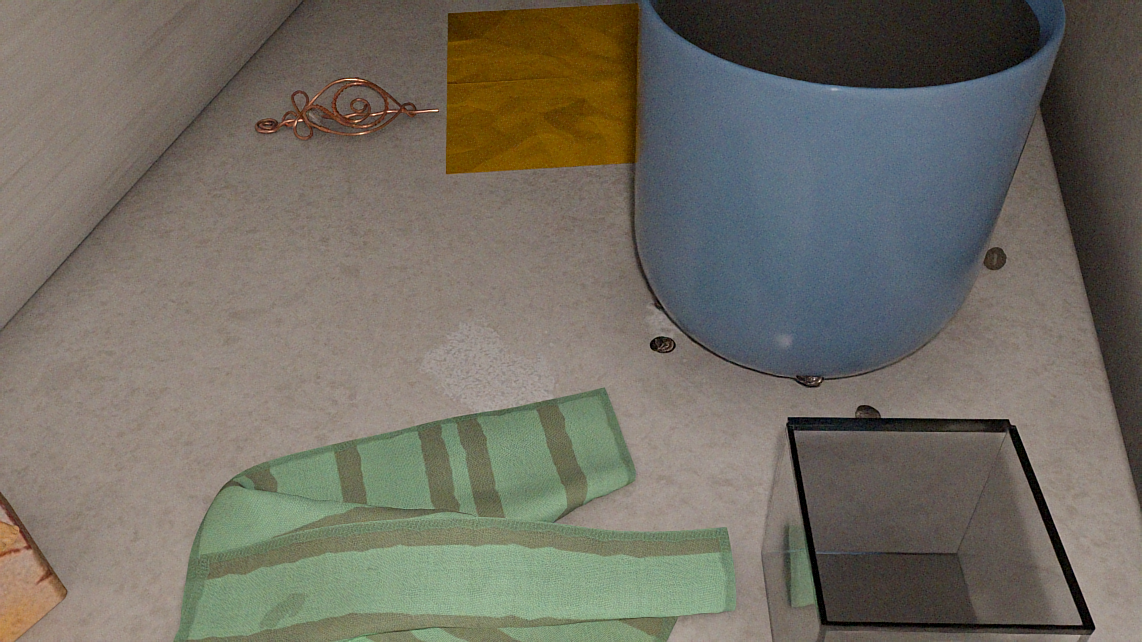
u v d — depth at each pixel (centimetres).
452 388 45.8
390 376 46.5
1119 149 54.3
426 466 41.3
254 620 36.3
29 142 49.2
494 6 74.7
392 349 47.8
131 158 57.4
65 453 43.4
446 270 52.1
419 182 58.0
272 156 60.3
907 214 36.5
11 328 49.3
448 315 49.5
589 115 63.1
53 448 43.6
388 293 50.8
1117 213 53.4
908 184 35.5
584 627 36.6
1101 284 54.4
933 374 46.0
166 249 53.8
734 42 47.4
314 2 75.7
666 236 41.9
